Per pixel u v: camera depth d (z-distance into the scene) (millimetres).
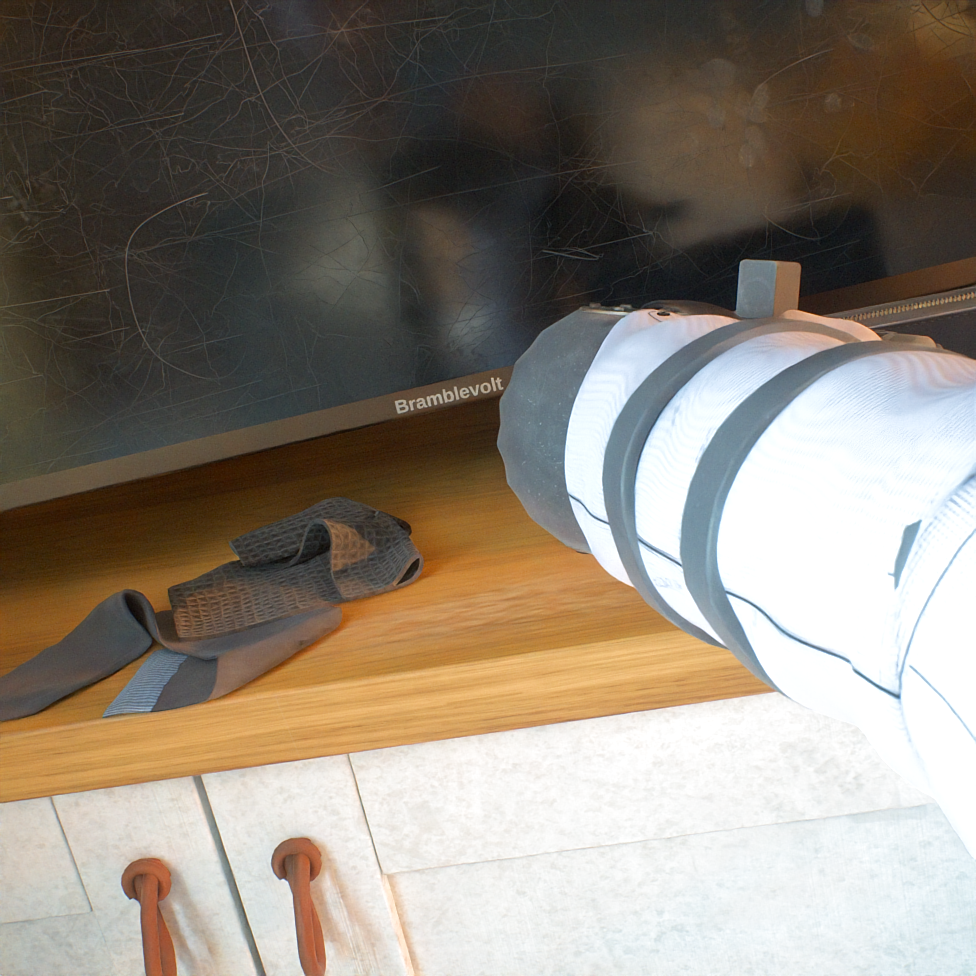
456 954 749
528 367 418
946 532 203
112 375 791
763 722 675
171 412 801
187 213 767
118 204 762
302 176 767
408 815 710
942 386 251
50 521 997
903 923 718
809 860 710
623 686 651
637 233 795
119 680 719
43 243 765
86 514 995
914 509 219
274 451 1041
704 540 281
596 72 765
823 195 798
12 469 803
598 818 701
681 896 724
